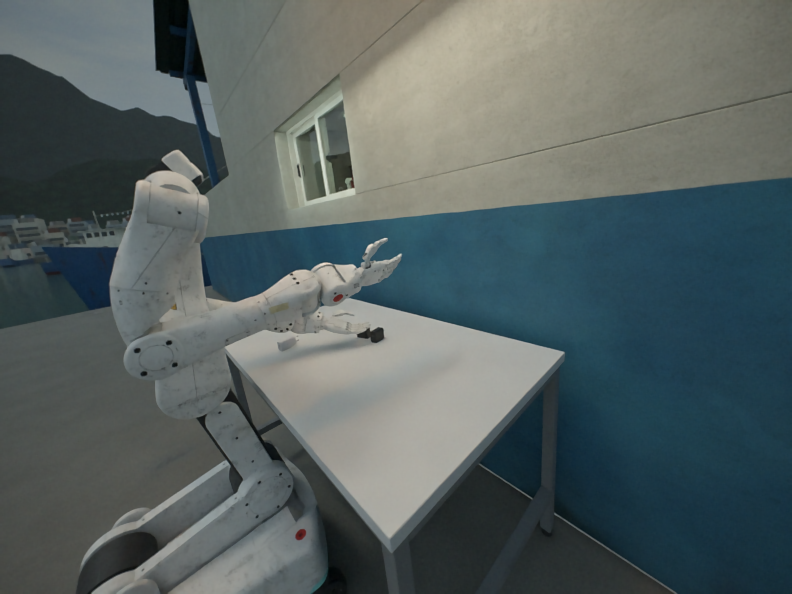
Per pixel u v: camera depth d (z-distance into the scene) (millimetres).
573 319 908
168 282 513
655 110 665
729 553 757
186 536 742
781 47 527
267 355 1109
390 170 1364
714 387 702
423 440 611
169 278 513
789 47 521
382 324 1294
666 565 877
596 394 910
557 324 949
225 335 578
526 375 797
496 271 1071
